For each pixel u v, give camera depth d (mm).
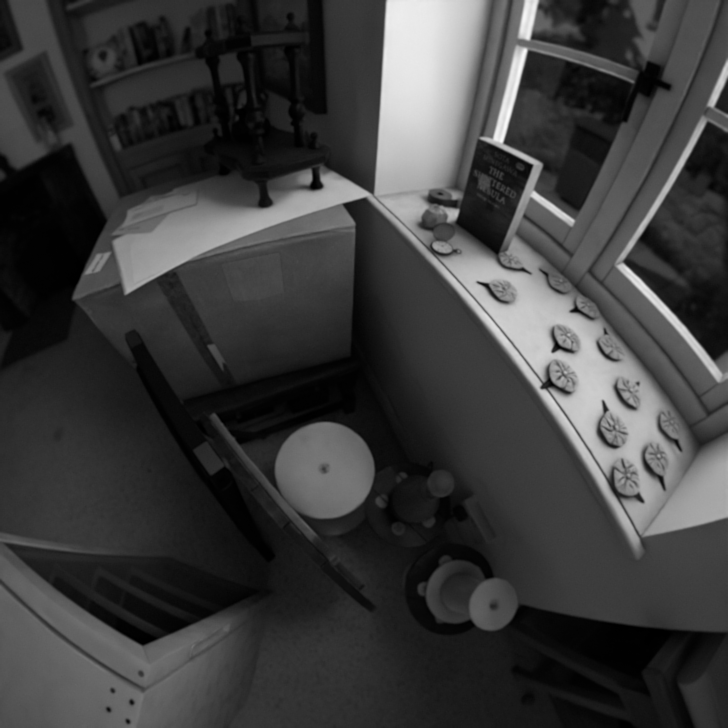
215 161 1752
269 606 878
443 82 577
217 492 502
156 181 1668
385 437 1310
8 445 1170
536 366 475
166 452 1244
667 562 245
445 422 856
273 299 728
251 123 526
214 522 1083
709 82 166
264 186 628
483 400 645
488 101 604
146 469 1190
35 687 166
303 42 422
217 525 1077
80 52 858
